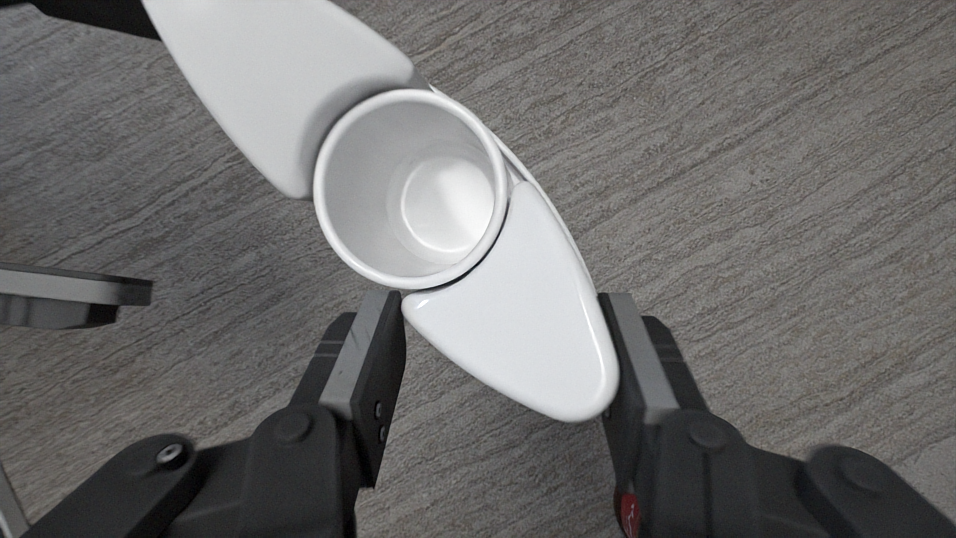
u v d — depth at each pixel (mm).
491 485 375
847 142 393
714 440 71
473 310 101
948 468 373
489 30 403
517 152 395
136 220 393
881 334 381
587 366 89
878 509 63
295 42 98
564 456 376
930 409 377
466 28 404
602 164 394
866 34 400
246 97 100
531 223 101
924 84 397
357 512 374
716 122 396
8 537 360
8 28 407
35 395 383
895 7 402
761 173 392
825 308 383
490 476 376
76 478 378
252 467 69
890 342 381
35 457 380
